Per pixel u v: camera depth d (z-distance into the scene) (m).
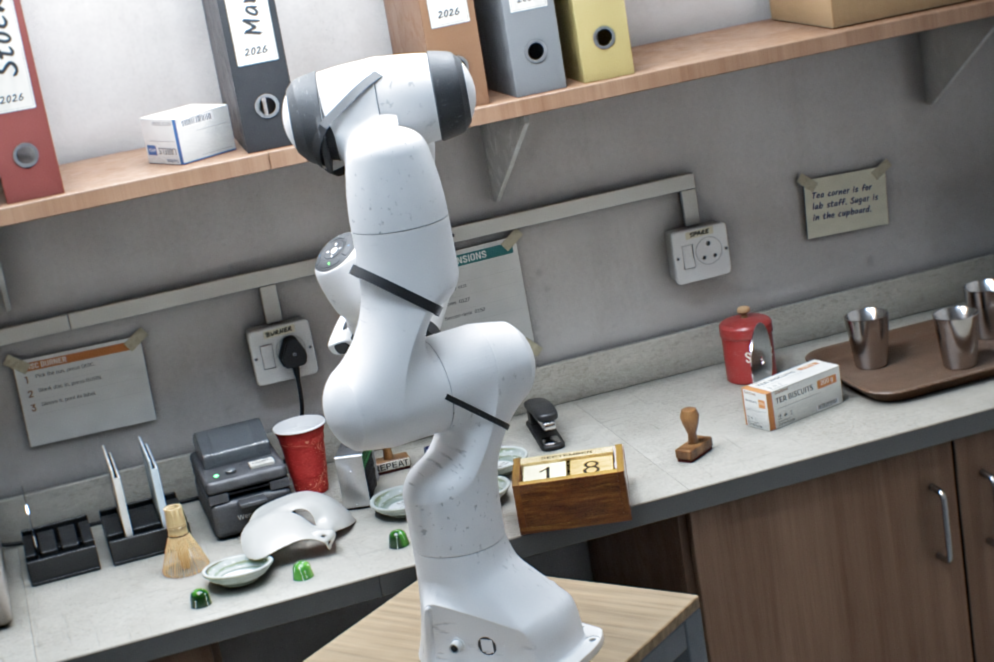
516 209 2.935
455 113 2.078
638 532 2.803
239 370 2.859
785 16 2.902
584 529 2.528
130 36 2.702
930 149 3.130
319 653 2.257
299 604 2.429
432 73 2.069
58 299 2.754
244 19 2.476
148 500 2.778
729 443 2.713
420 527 2.121
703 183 3.020
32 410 2.769
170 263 2.791
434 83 2.066
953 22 2.772
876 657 2.738
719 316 3.081
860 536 2.684
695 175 3.013
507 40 2.592
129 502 2.835
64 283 2.751
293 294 2.858
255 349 2.818
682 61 2.692
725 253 3.015
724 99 2.999
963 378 2.783
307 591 2.437
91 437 2.813
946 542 2.686
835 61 3.043
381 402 2.035
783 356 3.064
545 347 3.001
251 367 2.863
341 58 2.800
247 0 2.472
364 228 2.027
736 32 2.890
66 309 2.760
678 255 2.991
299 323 2.829
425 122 2.077
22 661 2.368
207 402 2.855
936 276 3.167
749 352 2.935
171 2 2.708
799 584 2.671
